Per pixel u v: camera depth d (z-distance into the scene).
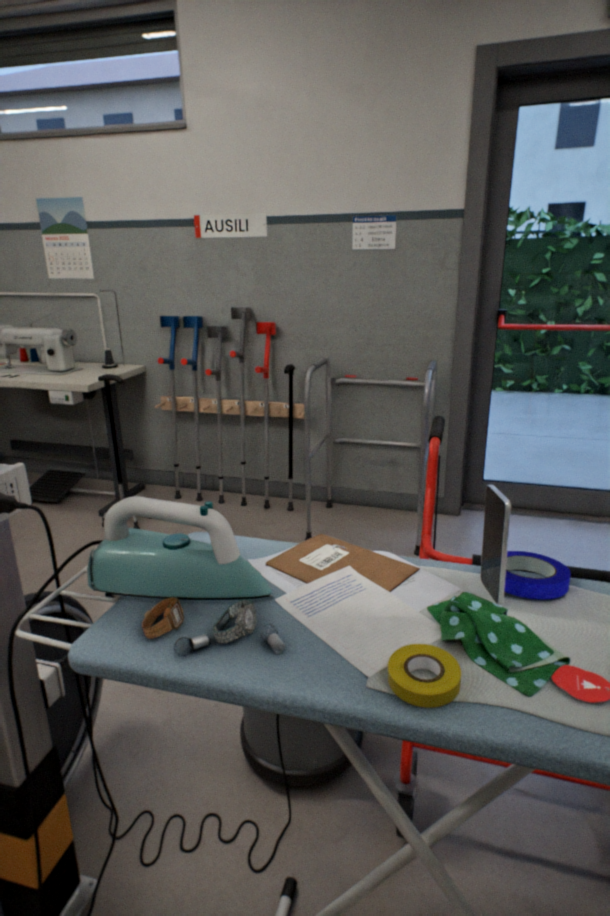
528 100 2.643
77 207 3.233
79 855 1.438
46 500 3.380
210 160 2.955
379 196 2.788
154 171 3.052
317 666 0.742
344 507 3.310
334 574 0.936
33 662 1.137
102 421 3.647
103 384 3.046
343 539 2.944
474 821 1.501
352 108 2.703
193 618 0.843
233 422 3.393
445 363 2.950
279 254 3.007
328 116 2.741
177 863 1.413
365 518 3.170
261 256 3.037
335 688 0.704
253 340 3.197
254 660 0.754
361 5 2.570
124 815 1.533
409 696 0.674
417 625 0.816
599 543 2.869
